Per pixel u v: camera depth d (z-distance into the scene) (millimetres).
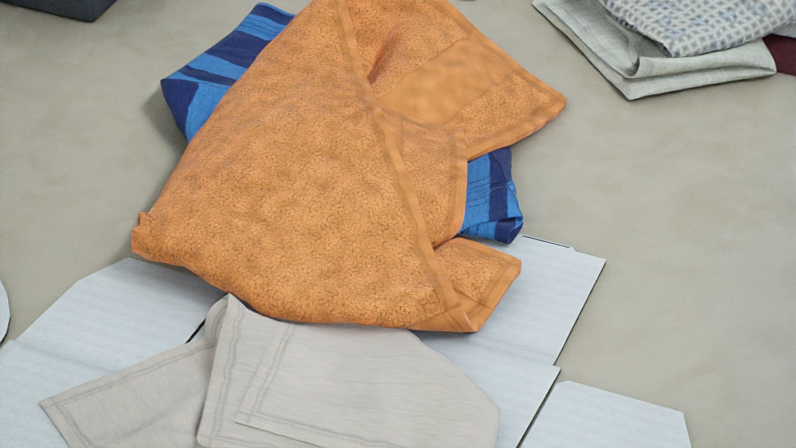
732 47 1031
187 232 870
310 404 800
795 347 850
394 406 801
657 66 1007
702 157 972
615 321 866
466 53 1007
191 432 788
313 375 819
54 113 1012
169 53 1060
